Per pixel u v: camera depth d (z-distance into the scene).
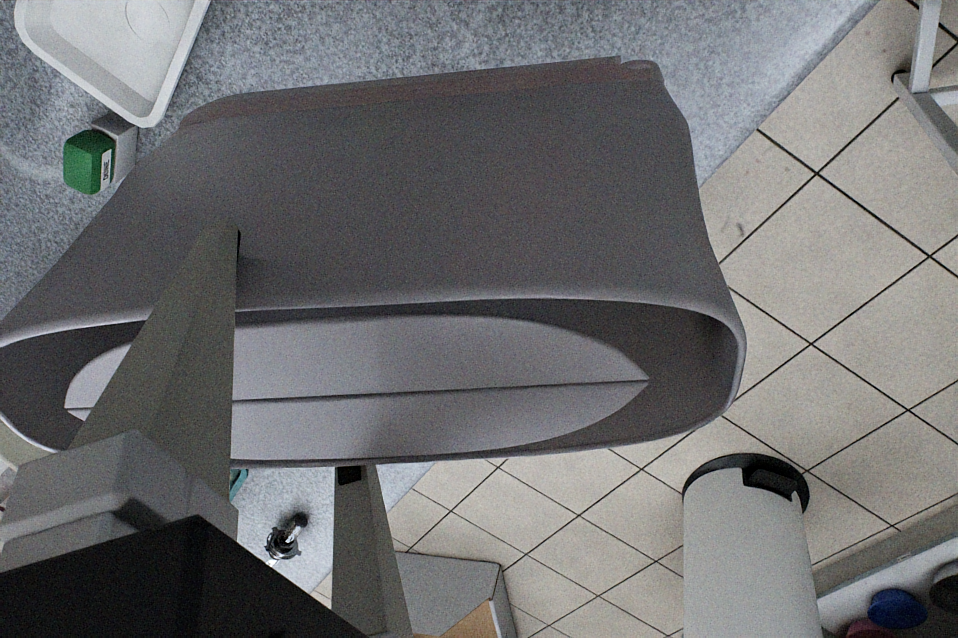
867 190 1.345
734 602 1.528
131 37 0.515
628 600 2.325
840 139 1.300
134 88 0.536
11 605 0.075
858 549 1.932
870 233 1.393
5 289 0.723
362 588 0.169
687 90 0.449
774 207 1.407
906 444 1.681
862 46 1.202
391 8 0.461
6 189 0.638
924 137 1.265
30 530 0.084
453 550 2.387
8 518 0.085
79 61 0.522
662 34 0.432
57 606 0.073
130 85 0.535
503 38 0.456
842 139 1.300
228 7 0.486
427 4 0.454
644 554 2.164
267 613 0.083
